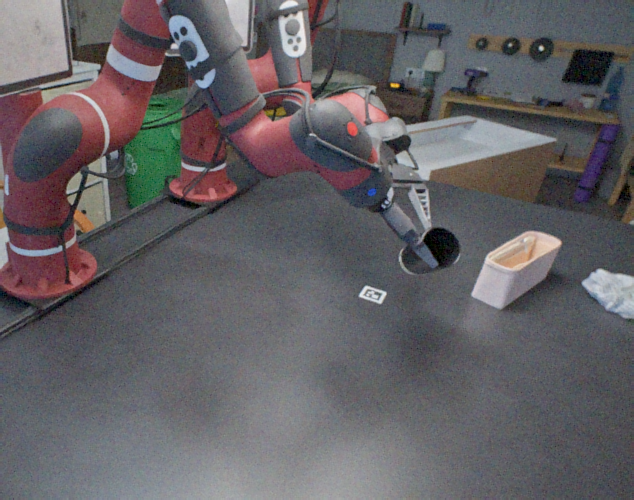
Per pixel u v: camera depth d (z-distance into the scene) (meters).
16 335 0.947
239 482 0.688
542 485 0.697
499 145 2.770
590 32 3.957
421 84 4.792
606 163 4.247
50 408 0.794
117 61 0.948
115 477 0.690
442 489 0.687
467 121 2.813
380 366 0.899
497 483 0.698
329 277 1.158
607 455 0.744
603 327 1.020
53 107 0.875
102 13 4.843
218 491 0.675
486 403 0.828
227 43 0.726
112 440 0.743
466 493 0.683
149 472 0.698
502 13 4.219
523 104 4.057
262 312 1.032
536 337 0.985
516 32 4.219
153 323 0.990
